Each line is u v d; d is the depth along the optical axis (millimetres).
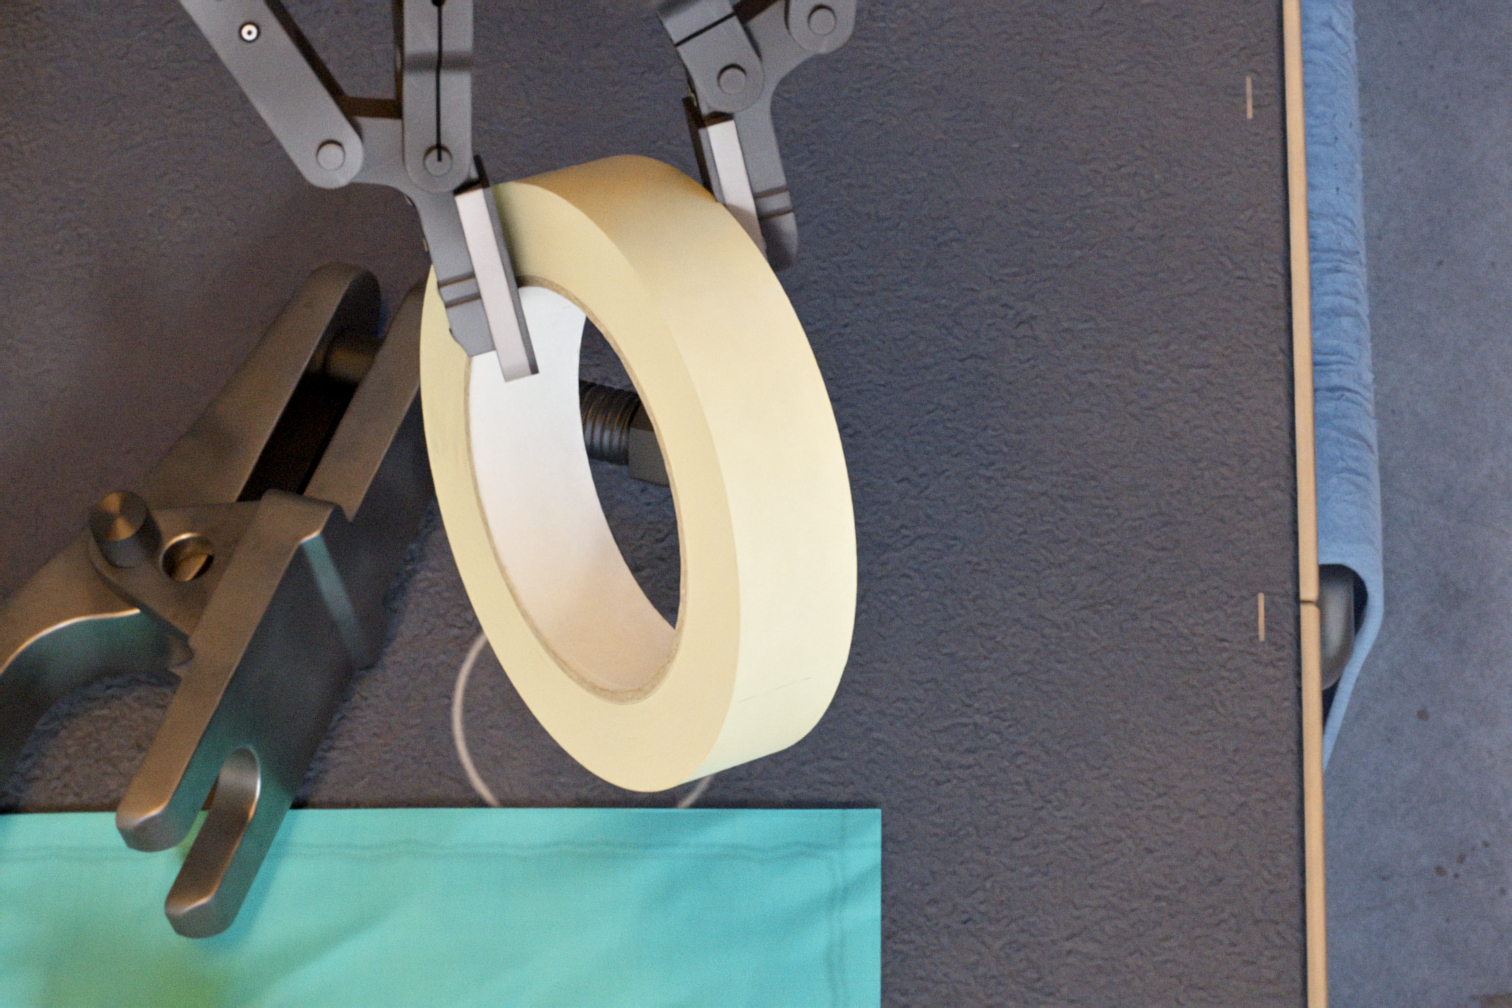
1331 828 1774
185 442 889
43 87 963
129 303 938
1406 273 1892
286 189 950
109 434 923
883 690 895
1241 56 964
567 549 748
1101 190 948
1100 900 873
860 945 868
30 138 957
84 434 923
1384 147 1921
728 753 693
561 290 692
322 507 854
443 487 755
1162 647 898
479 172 688
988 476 917
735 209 687
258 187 951
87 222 947
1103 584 905
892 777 886
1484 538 1833
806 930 869
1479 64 1941
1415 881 1763
